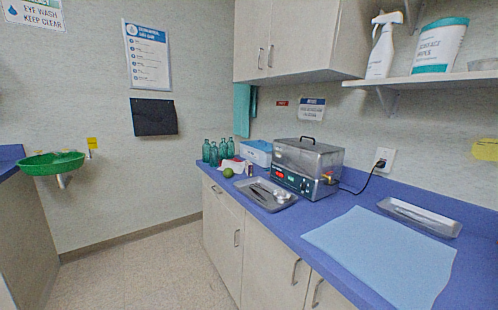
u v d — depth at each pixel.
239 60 1.190
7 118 1.070
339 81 0.975
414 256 0.513
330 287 0.513
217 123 1.852
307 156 0.758
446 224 0.670
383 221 0.666
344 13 0.663
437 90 0.678
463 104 0.630
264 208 0.699
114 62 1.275
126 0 1.227
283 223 0.635
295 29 0.799
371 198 0.847
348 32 0.706
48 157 1.143
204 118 1.759
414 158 0.756
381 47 0.659
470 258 0.520
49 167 0.974
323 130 1.089
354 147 0.951
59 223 1.337
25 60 1.051
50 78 1.124
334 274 0.450
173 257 1.523
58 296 1.186
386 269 0.466
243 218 0.890
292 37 0.817
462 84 0.551
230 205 0.996
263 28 0.966
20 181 1.053
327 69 0.713
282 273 0.686
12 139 1.102
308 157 0.755
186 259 1.510
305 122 1.191
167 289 1.263
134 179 1.547
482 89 0.593
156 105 1.490
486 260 0.516
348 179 0.978
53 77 1.130
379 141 0.854
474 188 0.632
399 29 0.746
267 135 1.528
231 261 1.077
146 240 1.693
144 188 1.613
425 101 0.708
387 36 0.649
